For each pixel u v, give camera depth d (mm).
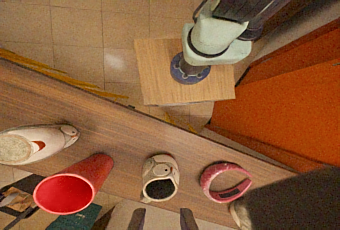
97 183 182
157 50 390
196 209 301
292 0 868
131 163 270
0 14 1057
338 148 376
